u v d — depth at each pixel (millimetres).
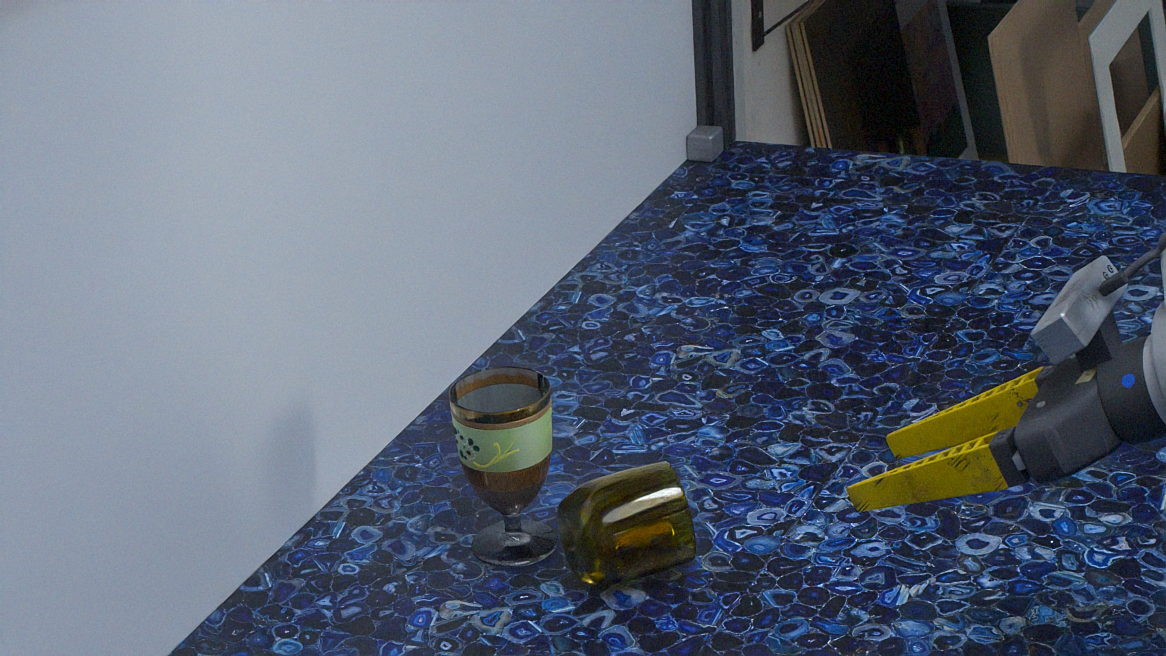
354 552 1799
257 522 1784
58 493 1561
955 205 2179
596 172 2182
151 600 1680
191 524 1706
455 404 1690
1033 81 2824
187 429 1678
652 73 2247
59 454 1553
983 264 2068
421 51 1862
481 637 1676
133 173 1565
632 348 2024
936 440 1560
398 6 1818
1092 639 1572
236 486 1749
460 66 1921
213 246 1662
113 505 1618
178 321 1643
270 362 1757
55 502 1560
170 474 1670
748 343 2002
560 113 2094
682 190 2294
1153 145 2941
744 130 2728
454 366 2012
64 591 1587
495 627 1684
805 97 2882
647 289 2118
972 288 2032
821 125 2899
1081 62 2975
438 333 1976
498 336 2073
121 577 1642
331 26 1741
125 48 1531
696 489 1809
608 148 2194
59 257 1513
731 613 1658
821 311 2034
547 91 2064
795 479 1801
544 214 2105
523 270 2090
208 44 1610
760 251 2153
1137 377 1397
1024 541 1685
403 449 1927
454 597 1726
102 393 1582
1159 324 1377
